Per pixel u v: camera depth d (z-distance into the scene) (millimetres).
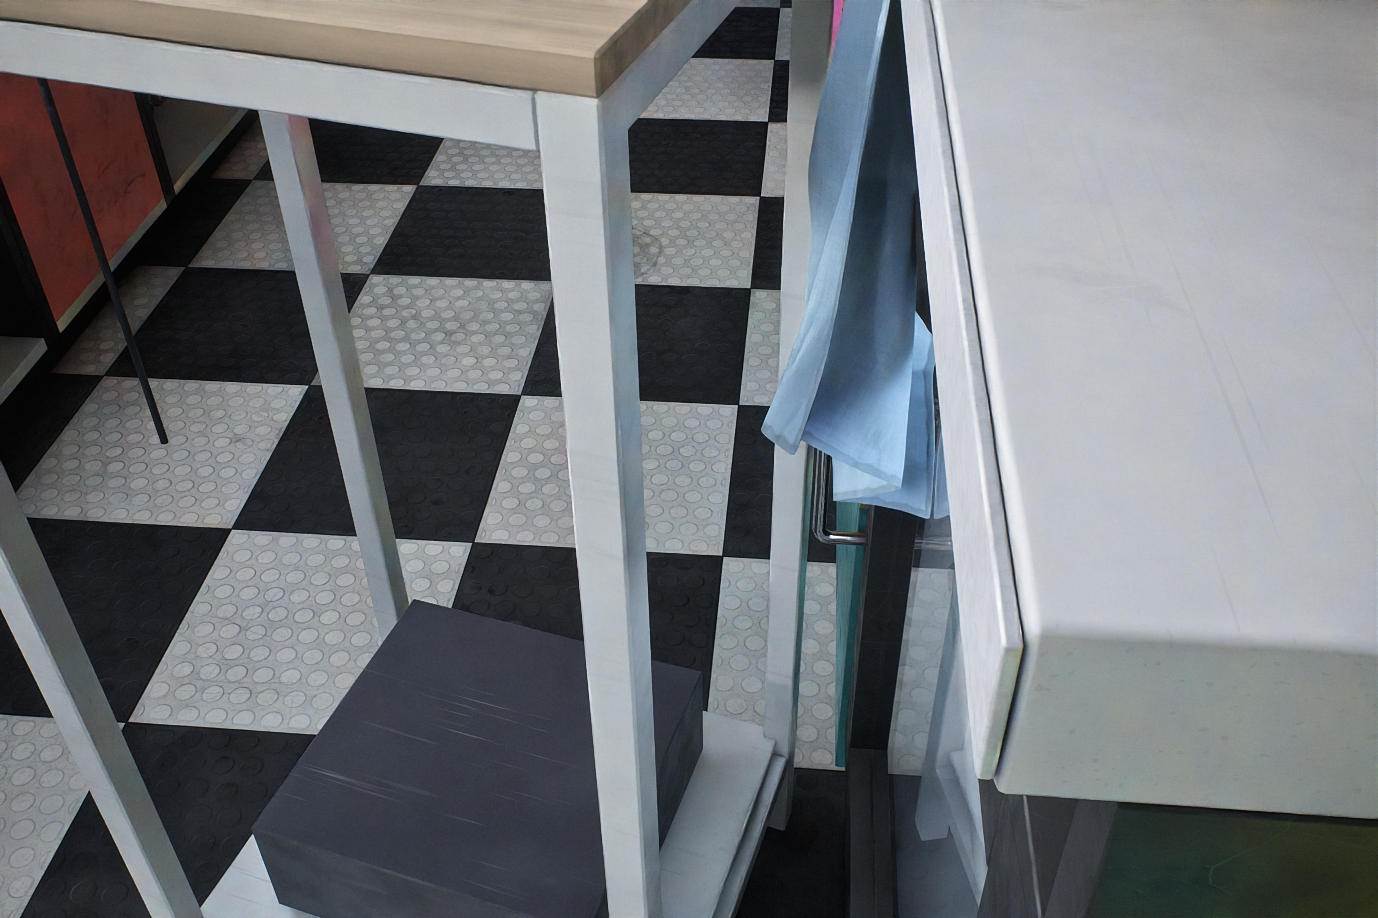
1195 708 194
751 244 2102
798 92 763
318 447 1705
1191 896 223
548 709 1036
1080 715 197
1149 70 340
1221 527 202
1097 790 208
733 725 1148
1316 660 185
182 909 972
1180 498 208
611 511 545
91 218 825
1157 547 199
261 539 1568
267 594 1495
